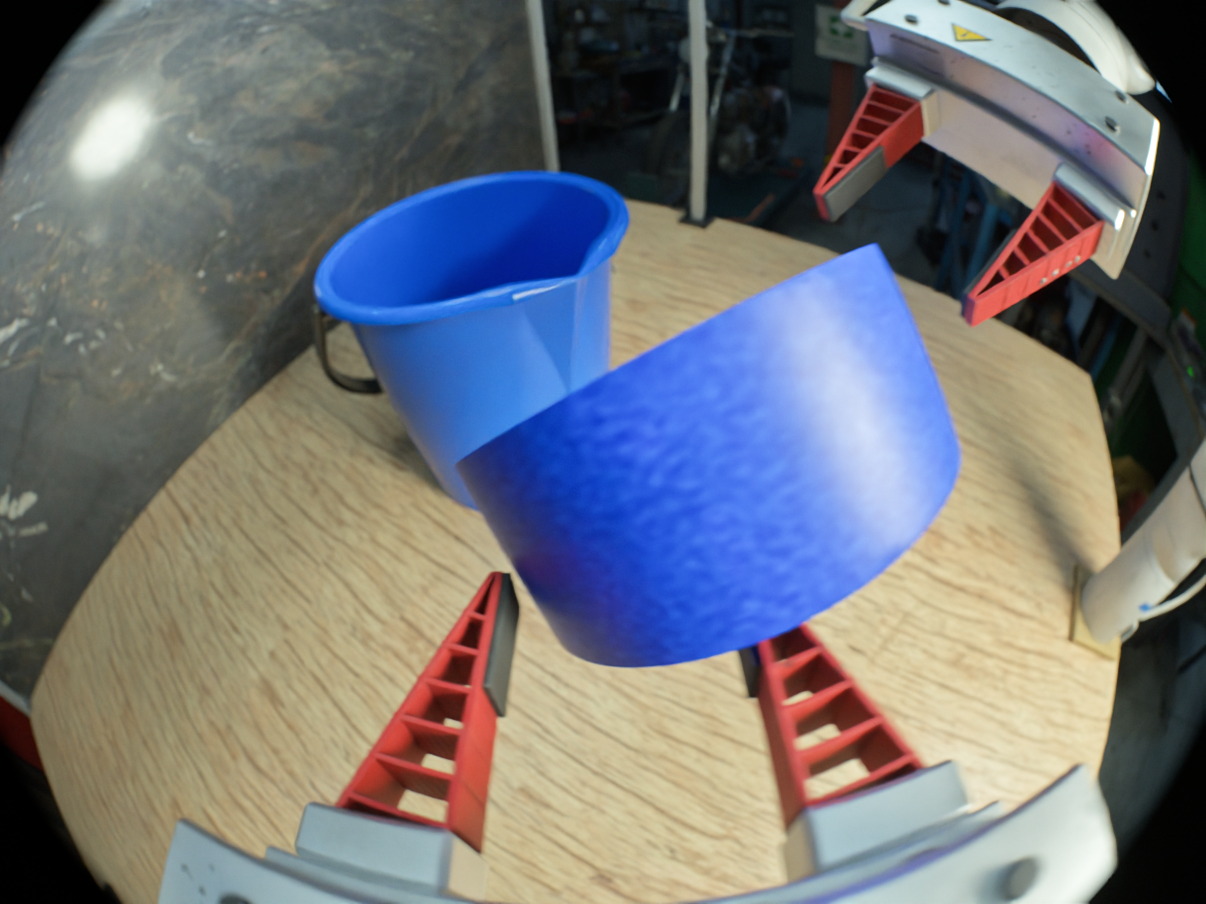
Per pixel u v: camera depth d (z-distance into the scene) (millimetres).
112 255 366
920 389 77
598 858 287
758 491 69
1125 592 257
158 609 429
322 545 494
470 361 344
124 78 225
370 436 600
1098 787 554
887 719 62
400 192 774
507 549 101
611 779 333
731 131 2182
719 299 744
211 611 434
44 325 291
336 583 462
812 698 70
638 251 862
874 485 70
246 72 404
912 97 111
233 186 499
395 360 349
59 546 377
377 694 385
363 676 396
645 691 382
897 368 73
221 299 568
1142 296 634
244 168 499
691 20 612
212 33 307
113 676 351
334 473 563
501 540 101
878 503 70
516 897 262
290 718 361
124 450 484
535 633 424
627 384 70
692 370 68
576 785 331
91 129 226
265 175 537
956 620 380
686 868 275
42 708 259
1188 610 546
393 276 470
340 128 603
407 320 294
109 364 423
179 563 477
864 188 127
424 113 721
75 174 242
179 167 402
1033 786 234
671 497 72
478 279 541
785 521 69
